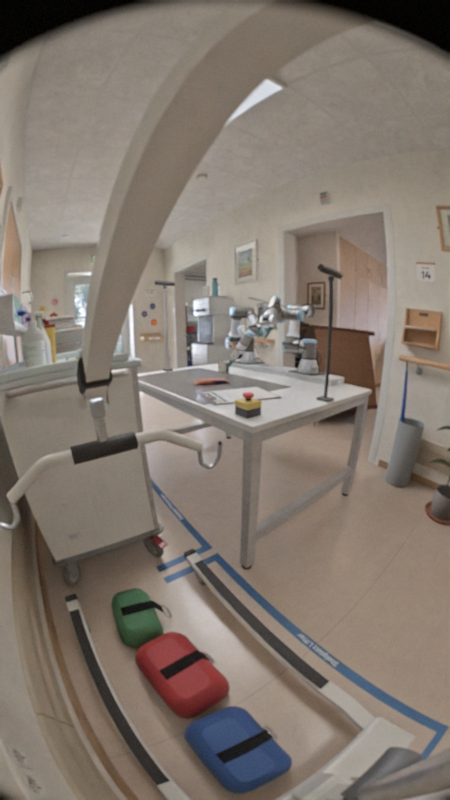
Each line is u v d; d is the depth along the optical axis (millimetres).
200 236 3230
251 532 1039
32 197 1452
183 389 1347
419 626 691
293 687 579
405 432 1552
